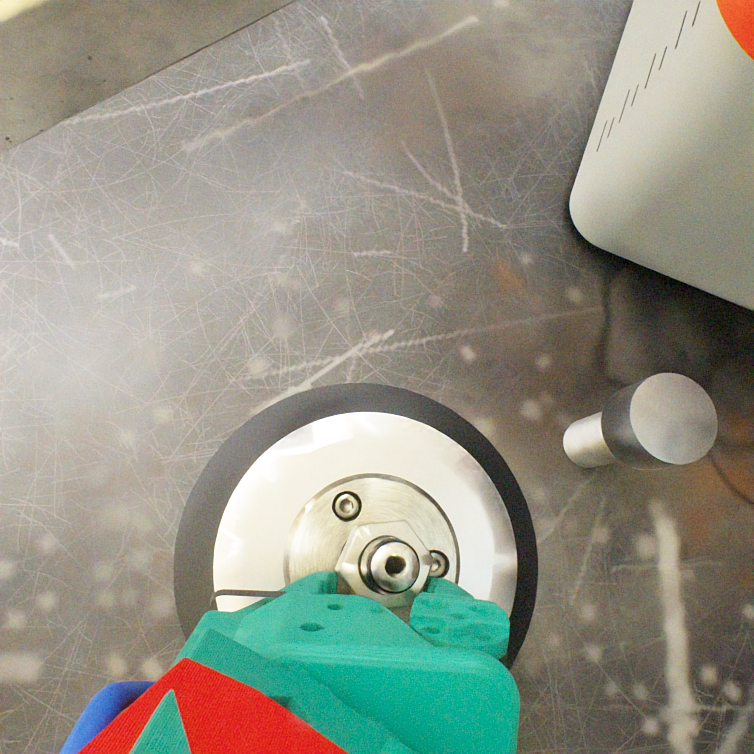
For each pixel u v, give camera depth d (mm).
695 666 268
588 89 324
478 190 302
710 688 267
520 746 251
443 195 299
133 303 268
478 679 121
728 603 276
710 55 196
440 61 315
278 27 306
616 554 274
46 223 270
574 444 269
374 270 286
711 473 288
